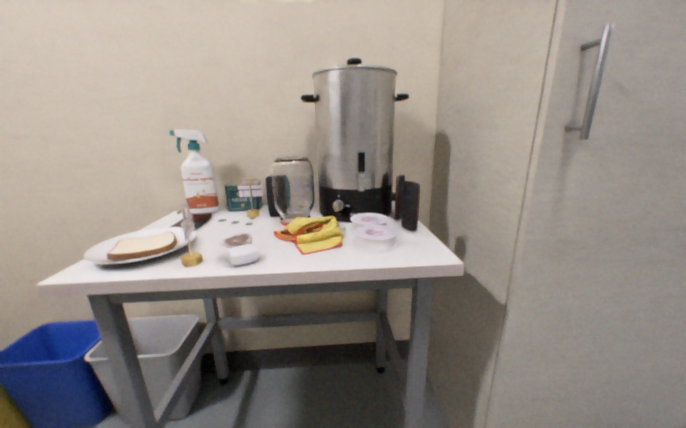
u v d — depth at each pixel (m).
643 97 0.493
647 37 0.464
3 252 0.992
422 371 0.651
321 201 0.824
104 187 0.953
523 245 0.561
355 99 0.684
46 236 0.987
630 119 0.502
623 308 0.624
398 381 0.812
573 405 0.702
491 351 0.681
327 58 0.888
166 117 0.904
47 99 0.866
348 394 1.087
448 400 0.950
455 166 0.835
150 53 0.850
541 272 0.582
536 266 0.577
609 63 0.472
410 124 0.964
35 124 0.884
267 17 0.845
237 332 1.155
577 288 0.600
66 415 0.956
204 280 0.504
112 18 0.819
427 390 1.098
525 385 0.671
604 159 0.521
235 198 0.899
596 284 0.601
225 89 0.893
